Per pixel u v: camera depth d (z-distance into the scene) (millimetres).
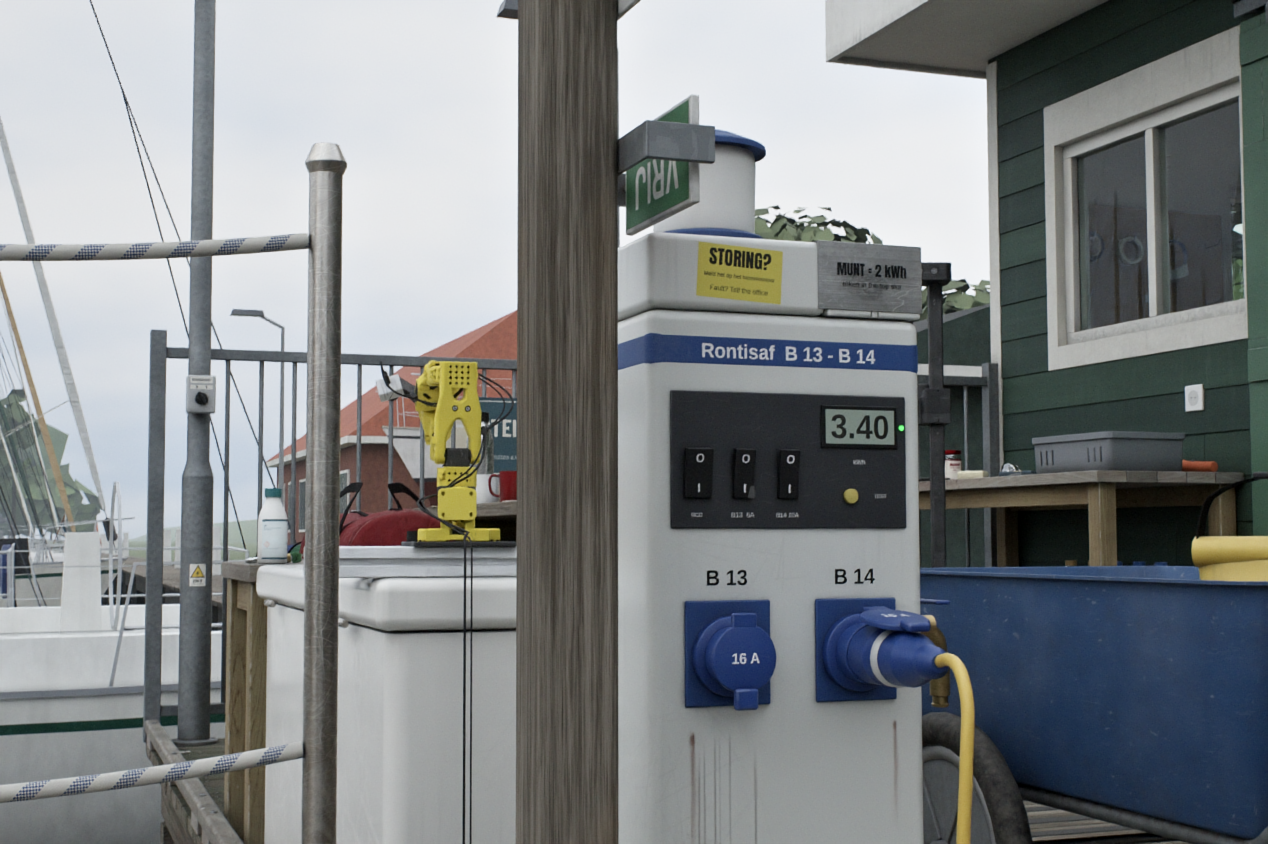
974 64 6616
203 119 5332
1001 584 2358
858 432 1541
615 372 1356
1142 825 2092
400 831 2082
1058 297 6071
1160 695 2035
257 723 3230
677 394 1484
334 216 1203
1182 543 5383
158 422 5324
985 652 2406
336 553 1192
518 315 1393
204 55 5347
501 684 2137
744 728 1489
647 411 1484
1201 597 1955
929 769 2396
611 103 1370
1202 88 5332
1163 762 2036
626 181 1488
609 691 1336
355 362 5568
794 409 1523
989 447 6395
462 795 2110
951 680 2499
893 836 1534
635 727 1492
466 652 2124
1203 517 2127
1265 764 1893
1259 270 4986
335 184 1205
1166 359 5480
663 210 1398
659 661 1465
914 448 1568
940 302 4602
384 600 2078
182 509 5250
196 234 5306
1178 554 5399
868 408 1547
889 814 1534
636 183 1463
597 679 1334
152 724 5097
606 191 1363
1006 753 2366
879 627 1438
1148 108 5590
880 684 1467
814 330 1539
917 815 1544
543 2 1355
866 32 6192
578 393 1343
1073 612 2197
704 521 1485
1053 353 6081
